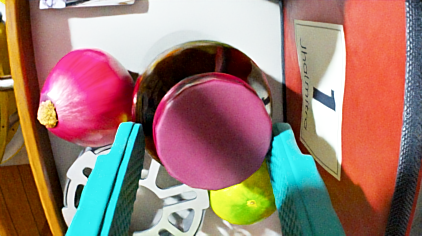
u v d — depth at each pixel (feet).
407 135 0.437
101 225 0.390
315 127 0.782
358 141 0.611
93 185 0.451
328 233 0.377
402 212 0.463
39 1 0.884
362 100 0.572
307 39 0.778
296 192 0.448
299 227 0.400
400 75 0.458
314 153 0.811
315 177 0.472
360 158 0.614
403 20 0.432
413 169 0.443
